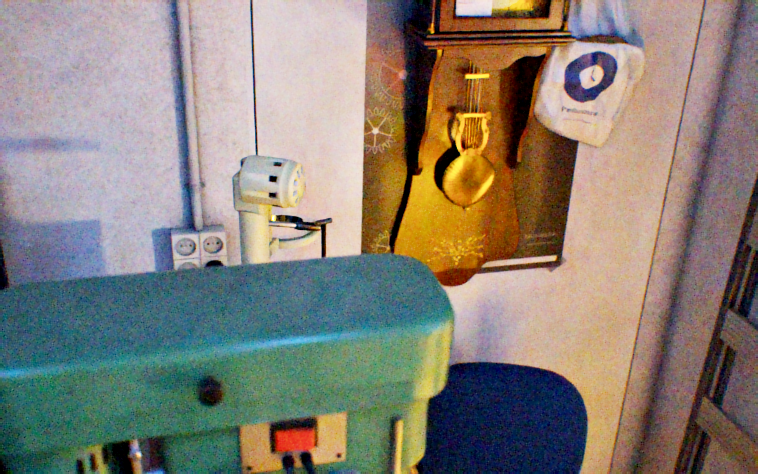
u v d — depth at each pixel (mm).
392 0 1586
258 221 1177
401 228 1791
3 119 1506
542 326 2036
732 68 1815
